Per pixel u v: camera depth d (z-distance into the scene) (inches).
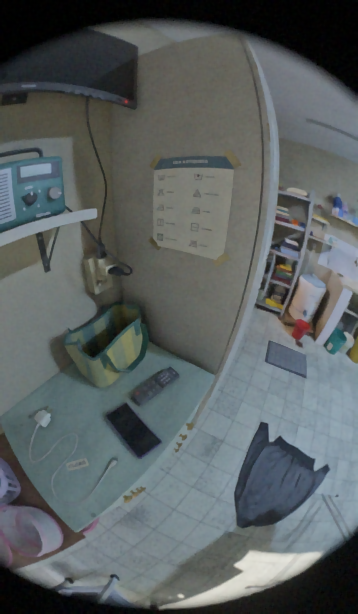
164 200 14.46
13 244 11.53
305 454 26.16
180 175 12.15
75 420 15.60
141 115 9.57
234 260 13.70
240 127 6.72
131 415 16.32
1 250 10.74
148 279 21.35
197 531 16.17
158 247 17.94
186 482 28.64
